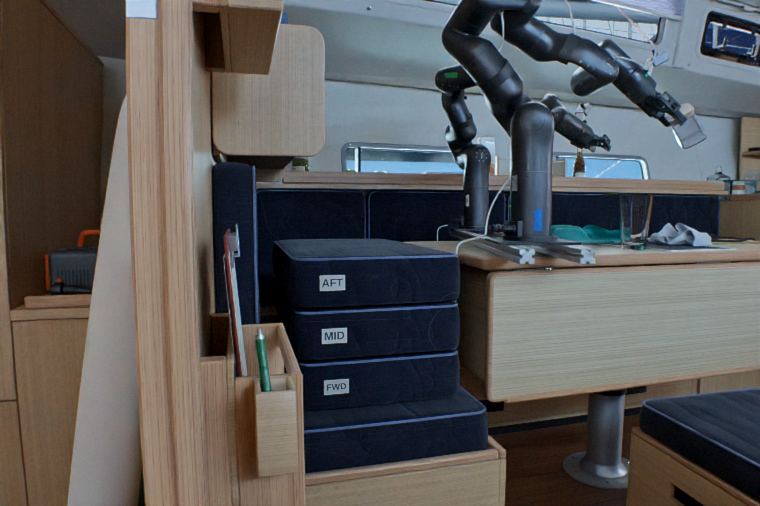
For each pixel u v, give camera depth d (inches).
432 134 102.11
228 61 27.85
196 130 22.90
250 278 35.79
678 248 54.38
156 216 14.43
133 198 14.23
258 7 20.45
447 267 42.32
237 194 34.99
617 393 62.65
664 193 101.10
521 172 45.95
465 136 74.86
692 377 50.74
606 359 48.20
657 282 49.08
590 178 95.41
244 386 21.47
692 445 37.63
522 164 45.82
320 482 37.67
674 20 92.84
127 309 28.30
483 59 45.84
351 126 96.19
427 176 87.03
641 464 43.21
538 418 77.71
